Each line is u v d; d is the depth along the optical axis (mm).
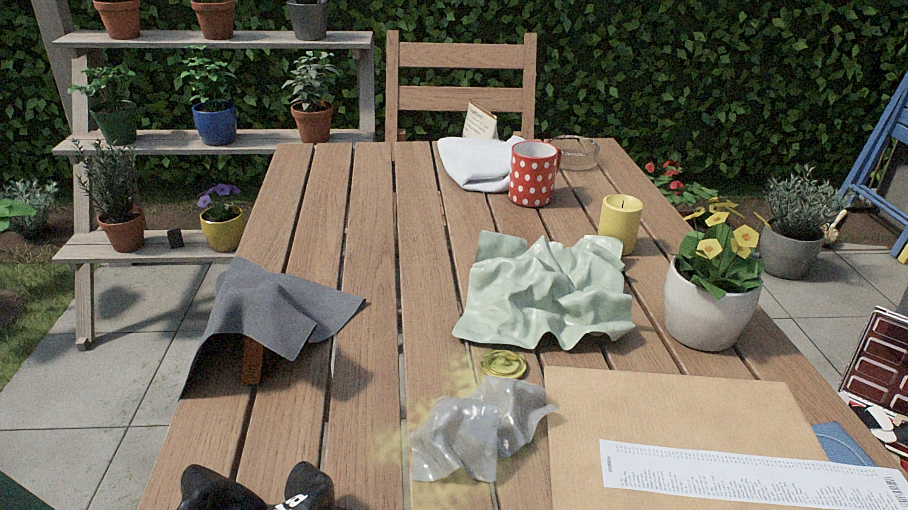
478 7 2398
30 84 2497
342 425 666
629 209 936
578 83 2587
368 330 806
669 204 1133
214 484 520
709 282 731
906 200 2613
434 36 2441
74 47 1796
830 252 2469
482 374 738
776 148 2821
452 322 823
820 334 2017
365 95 1945
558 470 615
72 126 2028
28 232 2449
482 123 1719
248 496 542
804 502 587
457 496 592
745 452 637
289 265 936
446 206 1112
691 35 2543
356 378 729
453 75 2523
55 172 2912
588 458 627
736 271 757
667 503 584
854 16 2496
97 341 1929
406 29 2412
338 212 1085
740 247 730
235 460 631
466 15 2455
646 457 629
